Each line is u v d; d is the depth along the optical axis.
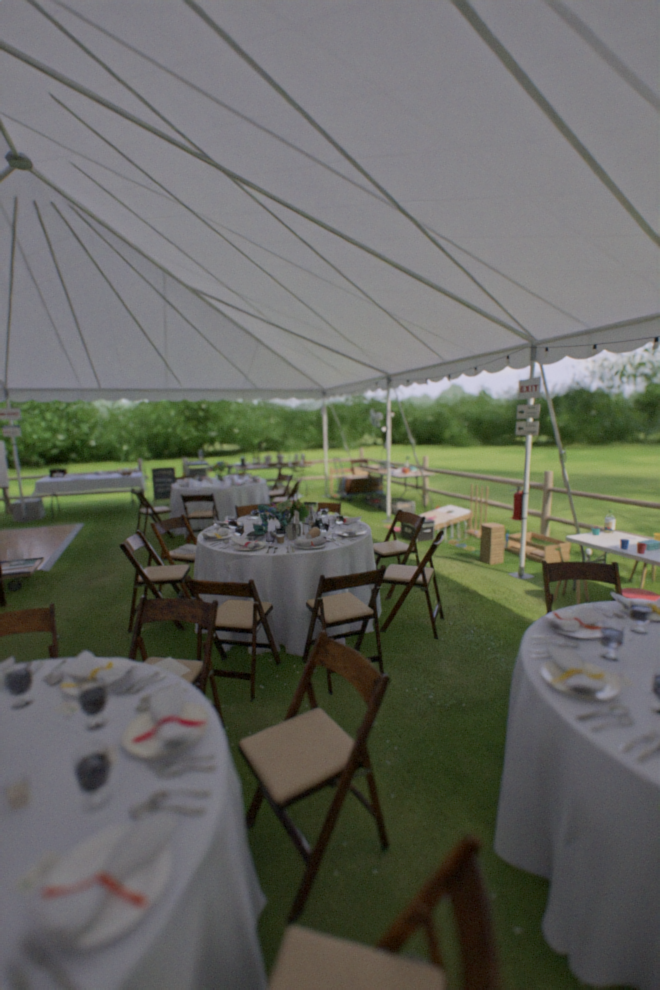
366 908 1.584
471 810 1.971
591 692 1.481
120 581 5.019
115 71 2.658
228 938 1.090
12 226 4.740
